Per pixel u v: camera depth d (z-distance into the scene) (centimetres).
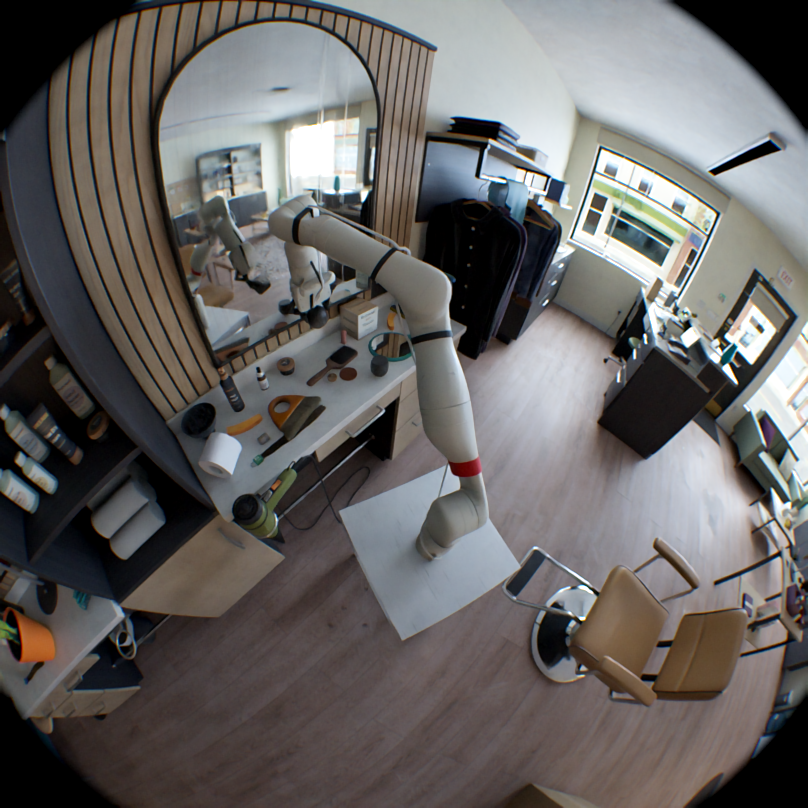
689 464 189.4
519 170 150.6
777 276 86.5
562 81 94.8
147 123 17.9
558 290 341.9
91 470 31.8
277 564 114.4
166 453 49.6
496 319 128.4
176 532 55.9
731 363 197.1
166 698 54.6
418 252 131.3
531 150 106.2
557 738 62.7
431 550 63.7
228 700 68.1
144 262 40.9
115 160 18.5
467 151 100.8
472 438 47.6
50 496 24.6
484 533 78.1
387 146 71.2
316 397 88.5
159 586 51.7
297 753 56.4
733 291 154.3
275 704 73.8
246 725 61.1
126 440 37.9
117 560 44.7
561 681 86.4
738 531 135.6
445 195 114.0
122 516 44.4
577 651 68.4
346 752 61.6
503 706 81.6
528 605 100.6
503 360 245.4
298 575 120.3
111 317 40.2
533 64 69.3
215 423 73.6
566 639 100.5
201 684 69.2
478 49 49.6
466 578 69.1
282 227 40.8
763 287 112.5
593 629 72.4
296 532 134.7
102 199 22.1
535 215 143.0
